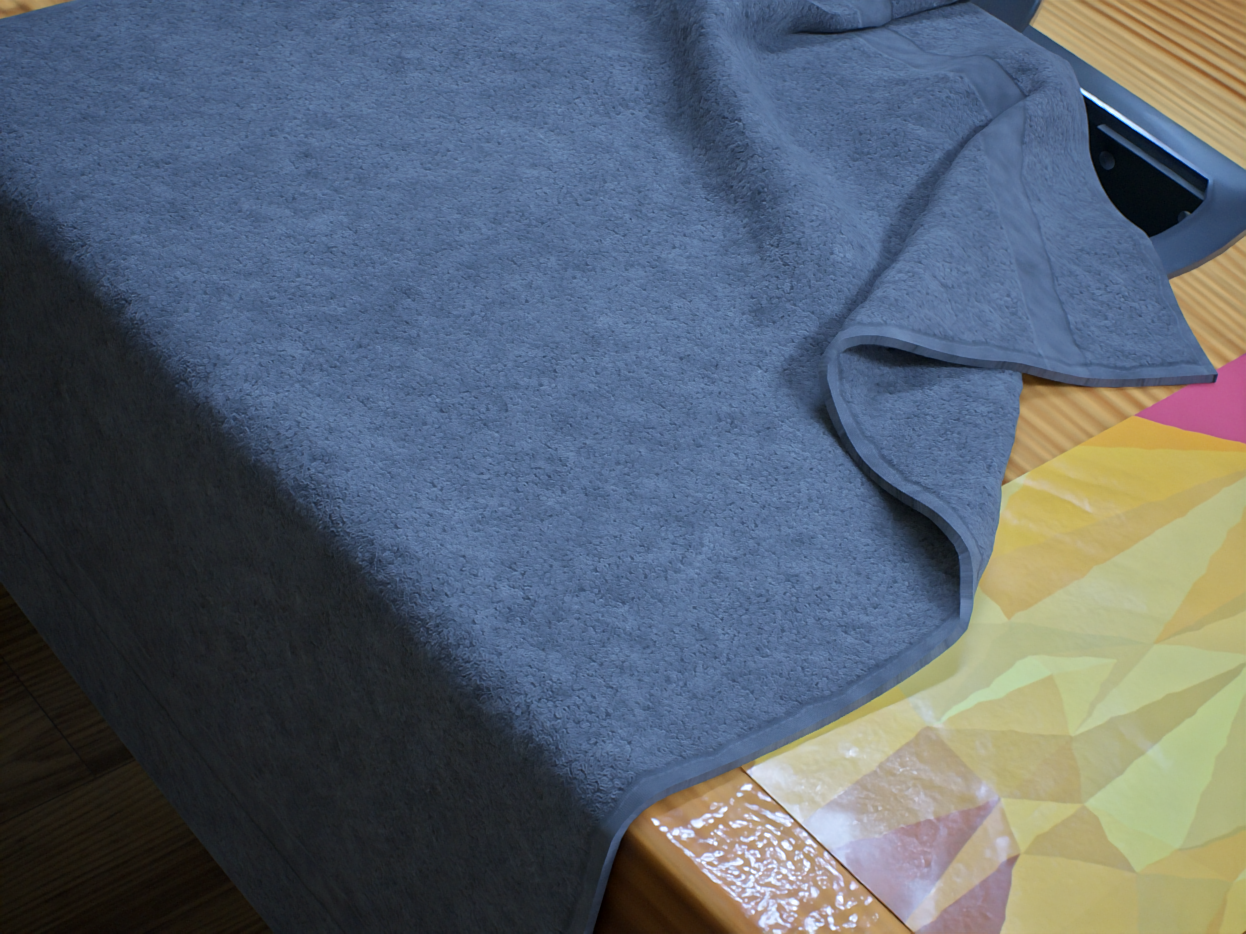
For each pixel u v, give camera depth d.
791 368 0.821
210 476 0.788
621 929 0.691
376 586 0.726
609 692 0.692
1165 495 0.802
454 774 0.724
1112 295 0.879
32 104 0.883
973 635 0.737
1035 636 0.741
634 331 0.825
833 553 0.752
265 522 0.768
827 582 0.741
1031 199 0.904
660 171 0.903
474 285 0.833
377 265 0.835
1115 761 0.703
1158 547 0.781
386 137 0.897
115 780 1.559
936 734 0.703
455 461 0.762
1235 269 0.915
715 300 0.845
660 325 0.830
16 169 0.853
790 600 0.732
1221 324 0.885
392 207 0.862
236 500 0.779
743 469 0.778
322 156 0.882
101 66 0.910
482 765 0.707
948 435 0.793
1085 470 0.806
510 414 0.783
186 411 0.786
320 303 0.814
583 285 0.842
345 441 0.759
